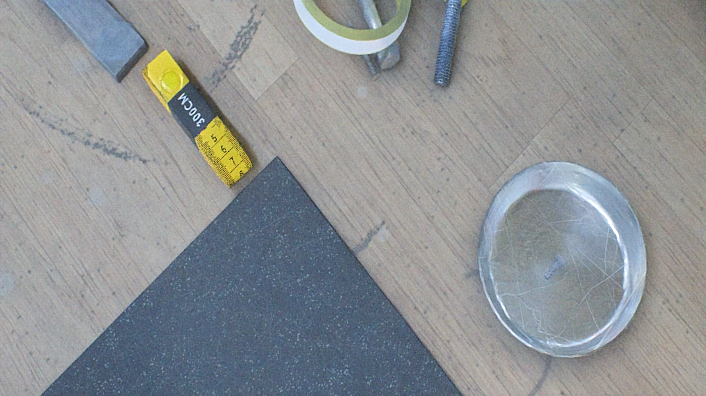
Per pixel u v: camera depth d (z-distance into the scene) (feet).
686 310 2.124
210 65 2.327
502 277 2.117
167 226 2.221
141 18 2.368
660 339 2.109
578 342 2.069
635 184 2.206
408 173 2.234
